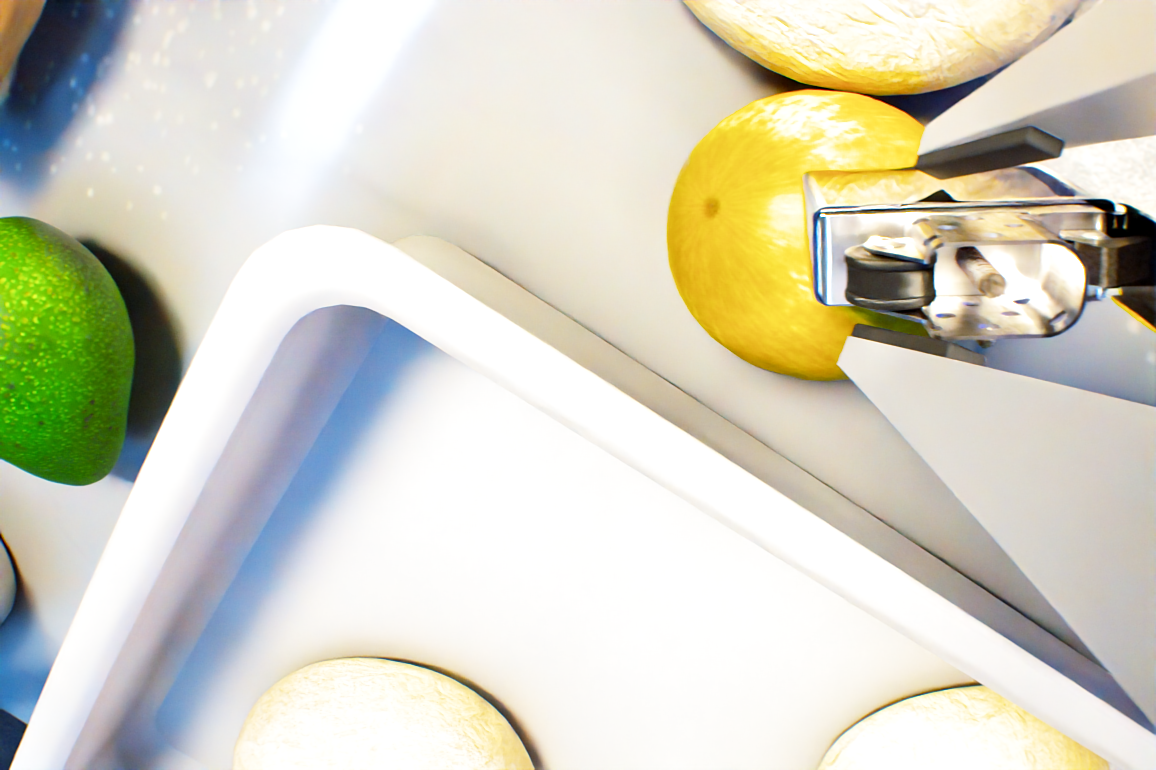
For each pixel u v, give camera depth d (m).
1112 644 0.054
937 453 0.089
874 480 0.287
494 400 0.285
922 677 0.318
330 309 0.234
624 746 0.345
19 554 0.337
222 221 0.269
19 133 0.262
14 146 0.264
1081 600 0.058
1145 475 0.056
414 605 0.324
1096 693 0.273
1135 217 0.111
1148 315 0.107
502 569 0.313
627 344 0.275
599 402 0.198
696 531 0.299
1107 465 0.061
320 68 0.247
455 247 0.253
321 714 0.309
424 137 0.253
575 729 0.344
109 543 0.231
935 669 0.316
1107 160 0.237
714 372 0.276
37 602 0.347
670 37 0.235
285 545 0.318
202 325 0.285
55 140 0.262
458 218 0.262
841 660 0.318
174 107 0.255
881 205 0.117
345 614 0.329
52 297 0.234
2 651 0.362
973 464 0.080
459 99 0.248
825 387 0.275
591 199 0.256
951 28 0.187
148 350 0.291
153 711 0.363
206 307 0.282
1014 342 0.262
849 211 0.119
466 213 0.262
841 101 0.196
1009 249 0.114
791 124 0.191
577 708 0.339
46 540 0.332
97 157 0.264
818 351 0.199
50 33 0.248
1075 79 0.085
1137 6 0.076
